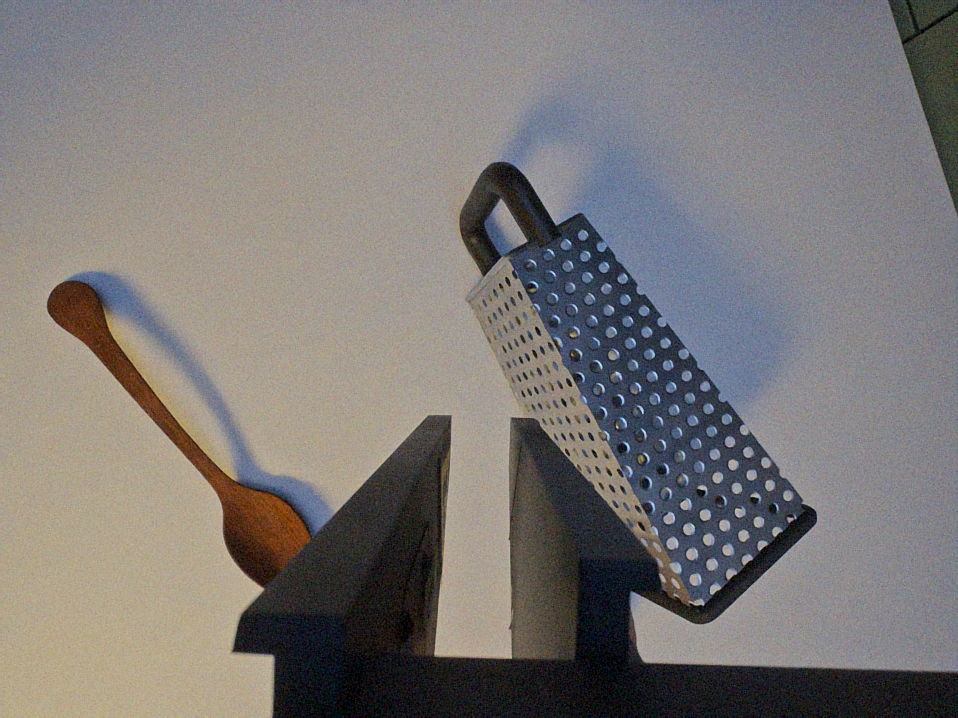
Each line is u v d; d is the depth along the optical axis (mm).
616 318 258
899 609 414
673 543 360
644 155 382
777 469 262
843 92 447
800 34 439
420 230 327
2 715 247
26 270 265
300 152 310
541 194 354
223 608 277
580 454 278
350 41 325
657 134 387
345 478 301
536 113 359
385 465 54
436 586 77
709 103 404
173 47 295
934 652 420
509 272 256
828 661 389
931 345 451
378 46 330
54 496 260
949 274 466
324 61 319
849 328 425
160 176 287
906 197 458
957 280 468
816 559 394
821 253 423
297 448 295
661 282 376
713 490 252
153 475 273
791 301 410
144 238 282
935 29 535
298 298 302
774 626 378
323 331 305
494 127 349
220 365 287
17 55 272
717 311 388
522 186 253
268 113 307
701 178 395
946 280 464
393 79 331
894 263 447
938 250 464
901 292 446
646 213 378
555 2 371
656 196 382
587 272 259
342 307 309
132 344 276
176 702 267
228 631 277
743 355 392
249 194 300
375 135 324
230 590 279
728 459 257
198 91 297
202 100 297
